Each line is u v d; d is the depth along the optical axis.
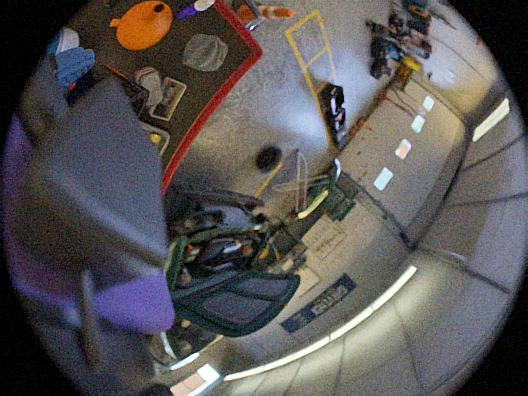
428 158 3.565
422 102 3.545
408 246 3.657
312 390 1.865
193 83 0.329
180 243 0.957
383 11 1.121
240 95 1.365
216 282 1.730
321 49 1.437
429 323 1.281
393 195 4.086
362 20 1.232
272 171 2.790
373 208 4.185
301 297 5.013
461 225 1.967
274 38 1.053
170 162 0.447
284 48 1.200
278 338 5.144
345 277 4.474
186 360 1.244
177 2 0.132
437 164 3.403
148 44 0.171
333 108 2.209
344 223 4.714
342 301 4.445
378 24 1.292
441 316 1.139
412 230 3.767
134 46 0.153
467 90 1.703
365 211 4.475
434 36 1.301
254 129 1.826
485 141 1.571
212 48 0.265
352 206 4.342
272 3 0.720
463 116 2.663
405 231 3.793
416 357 0.944
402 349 1.340
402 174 3.984
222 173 1.980
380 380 1.077
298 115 2.172
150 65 0.221
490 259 0.710
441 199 3.346
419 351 0.995
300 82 1.704
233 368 4.813
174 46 0.222
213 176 1.903
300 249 5.203
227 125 1.531
